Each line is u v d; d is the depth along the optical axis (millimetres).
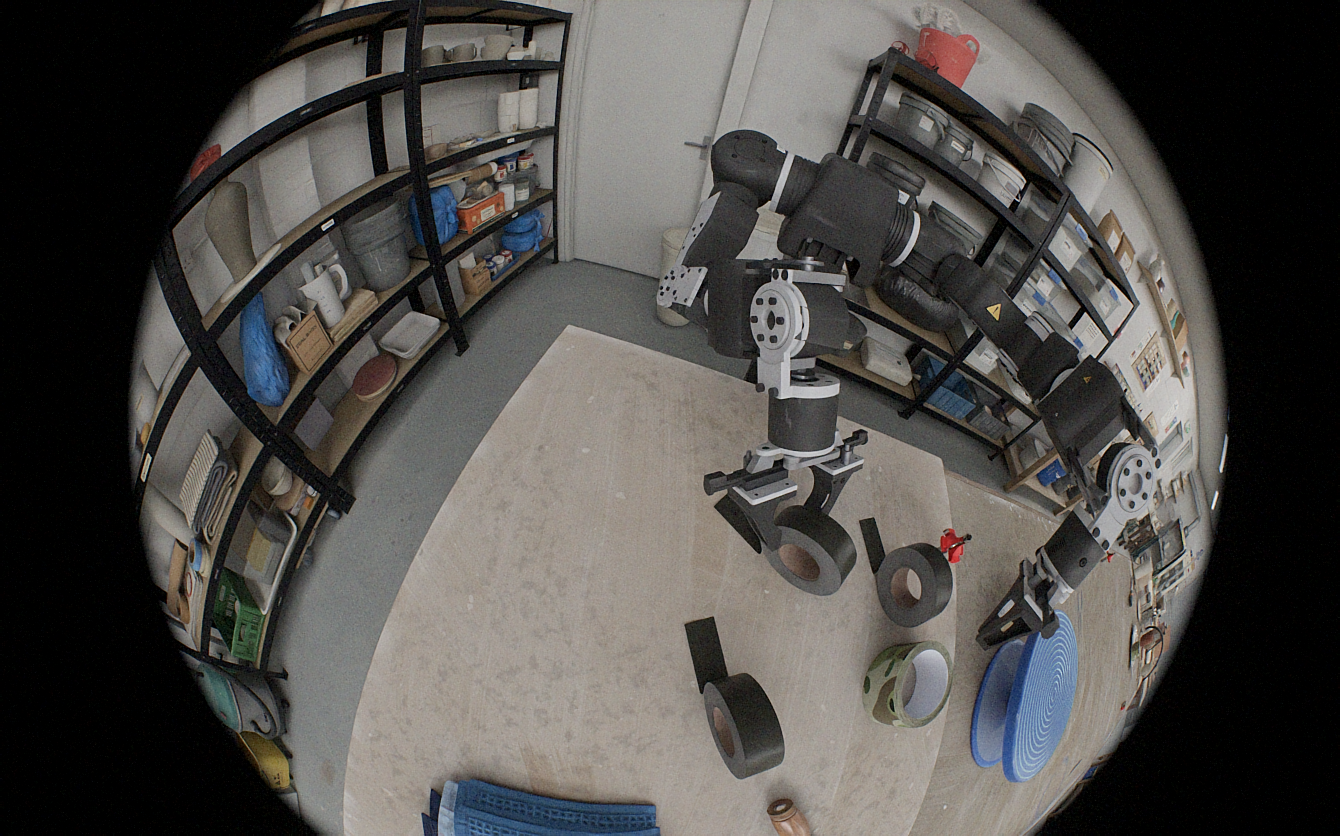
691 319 339
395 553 944
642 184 1739
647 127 1439
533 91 1140
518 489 325
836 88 967
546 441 364
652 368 458
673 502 350
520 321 1791
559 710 207
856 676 257
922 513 394
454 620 232
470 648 221
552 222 2001
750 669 258
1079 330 1158
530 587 270
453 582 253
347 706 481
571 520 318
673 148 1518
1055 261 779
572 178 1750
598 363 447
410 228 1226
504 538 292
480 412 1398
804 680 253
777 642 276
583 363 442
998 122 512
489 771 149
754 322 233
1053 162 471
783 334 210
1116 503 82
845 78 904
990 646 159
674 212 1846
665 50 1034
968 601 333
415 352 1253
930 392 1693
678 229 1671
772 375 230
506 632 240
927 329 1465
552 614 260
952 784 144
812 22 696
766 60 954
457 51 543
